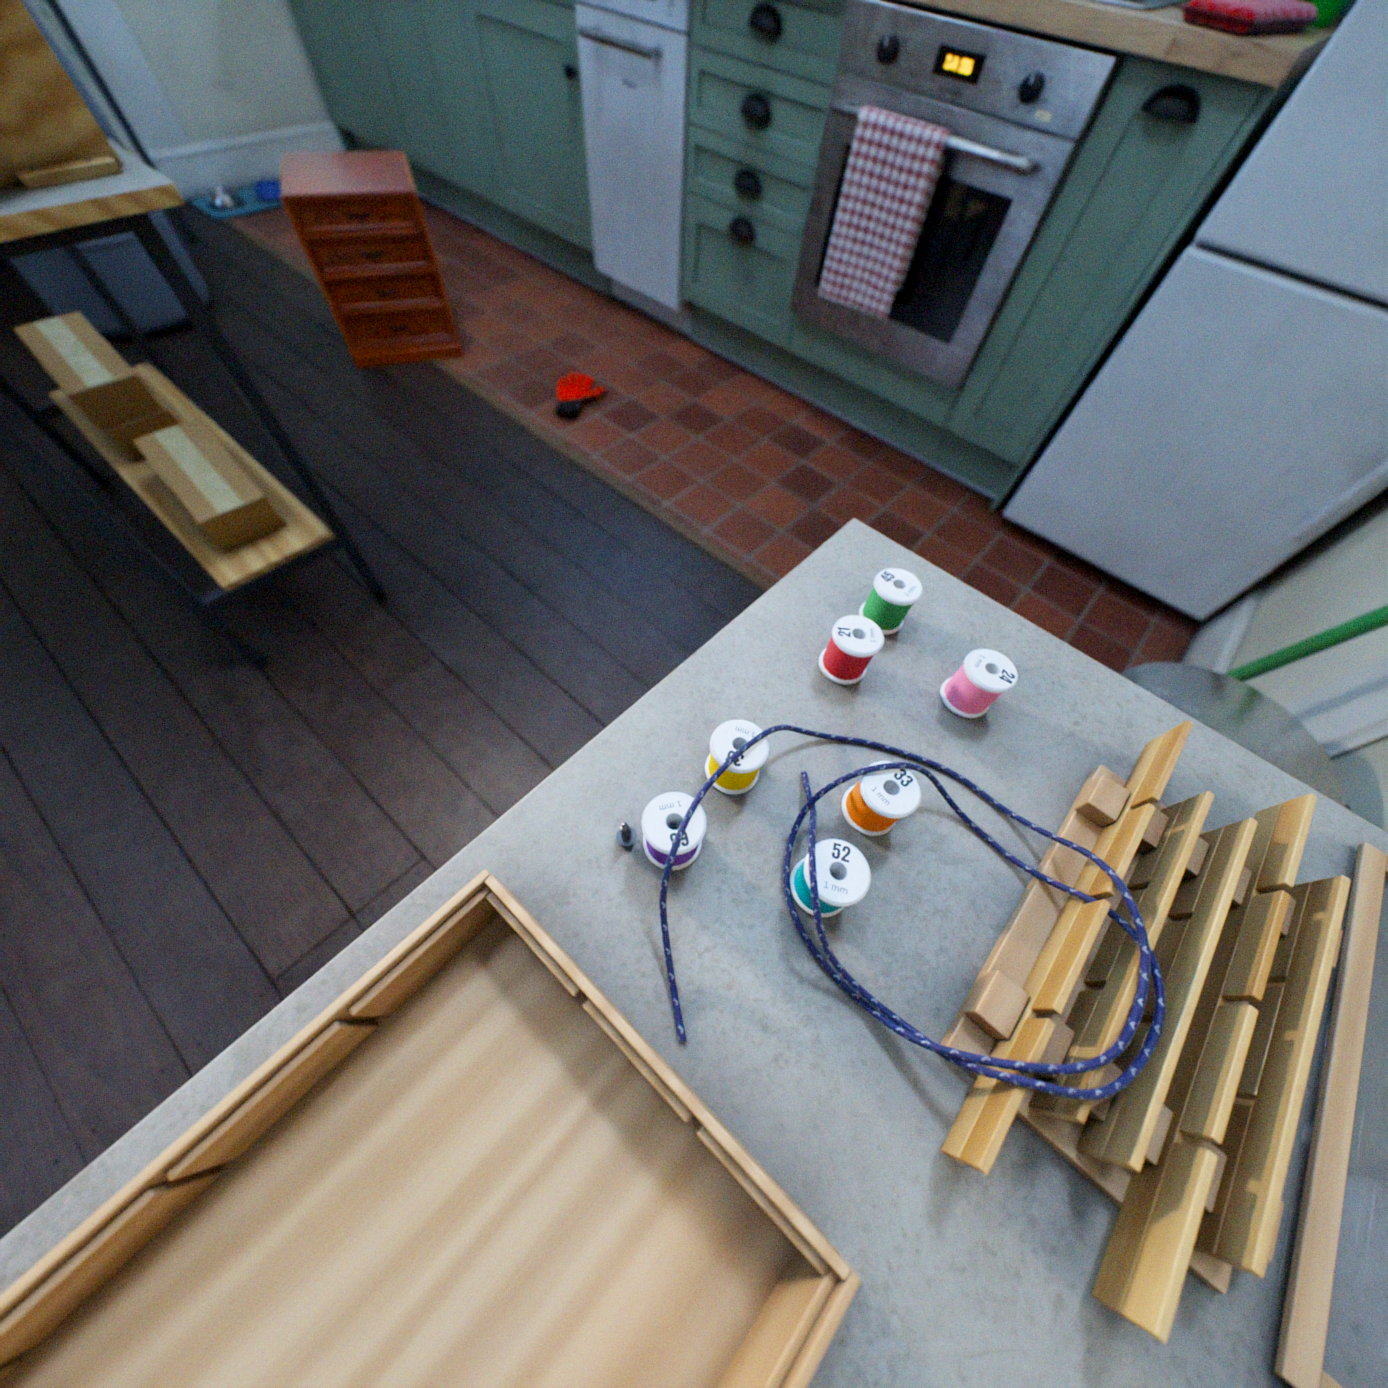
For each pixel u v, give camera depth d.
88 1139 0.780
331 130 2.604
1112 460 1.316
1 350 1.742
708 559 1.467
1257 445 1.132
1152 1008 0.240
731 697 0.335
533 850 0.279
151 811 1.024
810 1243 0.176
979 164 1.165
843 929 0.269
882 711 0.337
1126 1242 0.203
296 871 0.987
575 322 2.076
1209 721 0.601
